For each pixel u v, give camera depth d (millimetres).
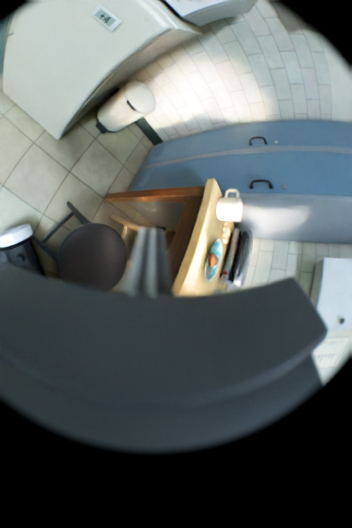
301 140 439
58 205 767
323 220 365
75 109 445
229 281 607
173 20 145
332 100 212
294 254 587
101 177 973
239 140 705
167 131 1123
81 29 143
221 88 625
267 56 300
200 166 788
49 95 385
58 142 725
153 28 146
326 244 450
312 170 363
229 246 689
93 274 490
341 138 251
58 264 396
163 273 51
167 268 55
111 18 119
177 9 126
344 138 234
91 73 289
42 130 634
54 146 711
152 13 108
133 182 1154
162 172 973
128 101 664
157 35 167
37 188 665
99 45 198
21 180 588
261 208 546
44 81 315
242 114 714
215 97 699
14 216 568
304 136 430
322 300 275
